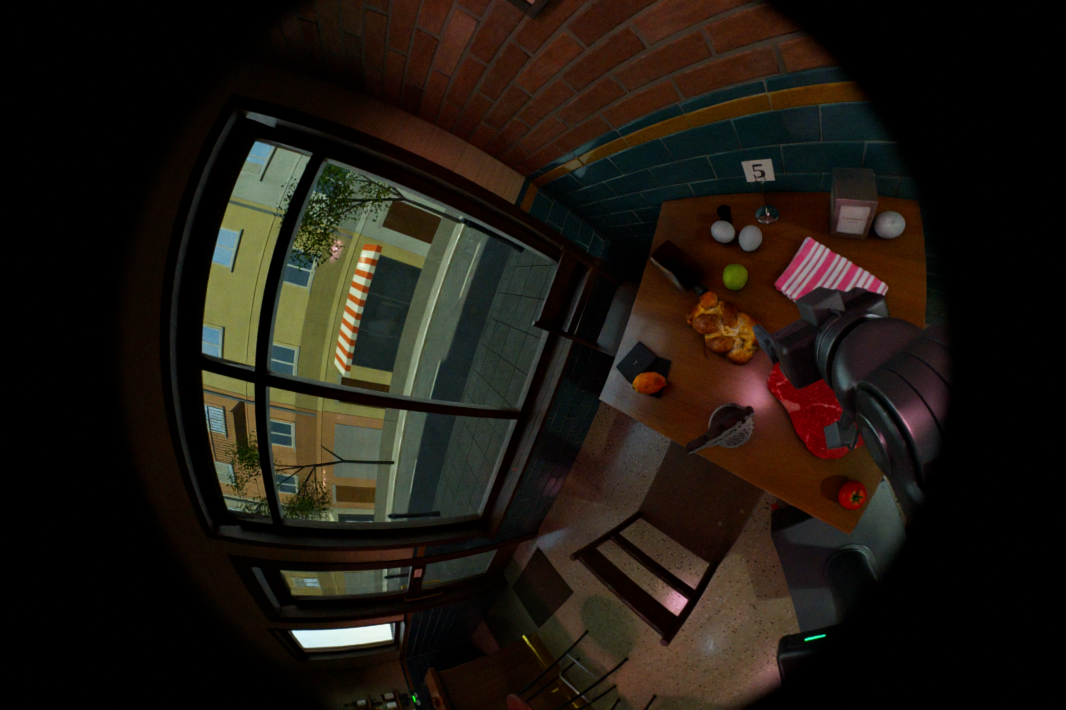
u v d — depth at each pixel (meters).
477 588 1.681
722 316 0.479
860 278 0.238
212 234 0.390
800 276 0.360
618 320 1.148
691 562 0.846
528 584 1.646
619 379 0.756
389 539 1.053
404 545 1.072
